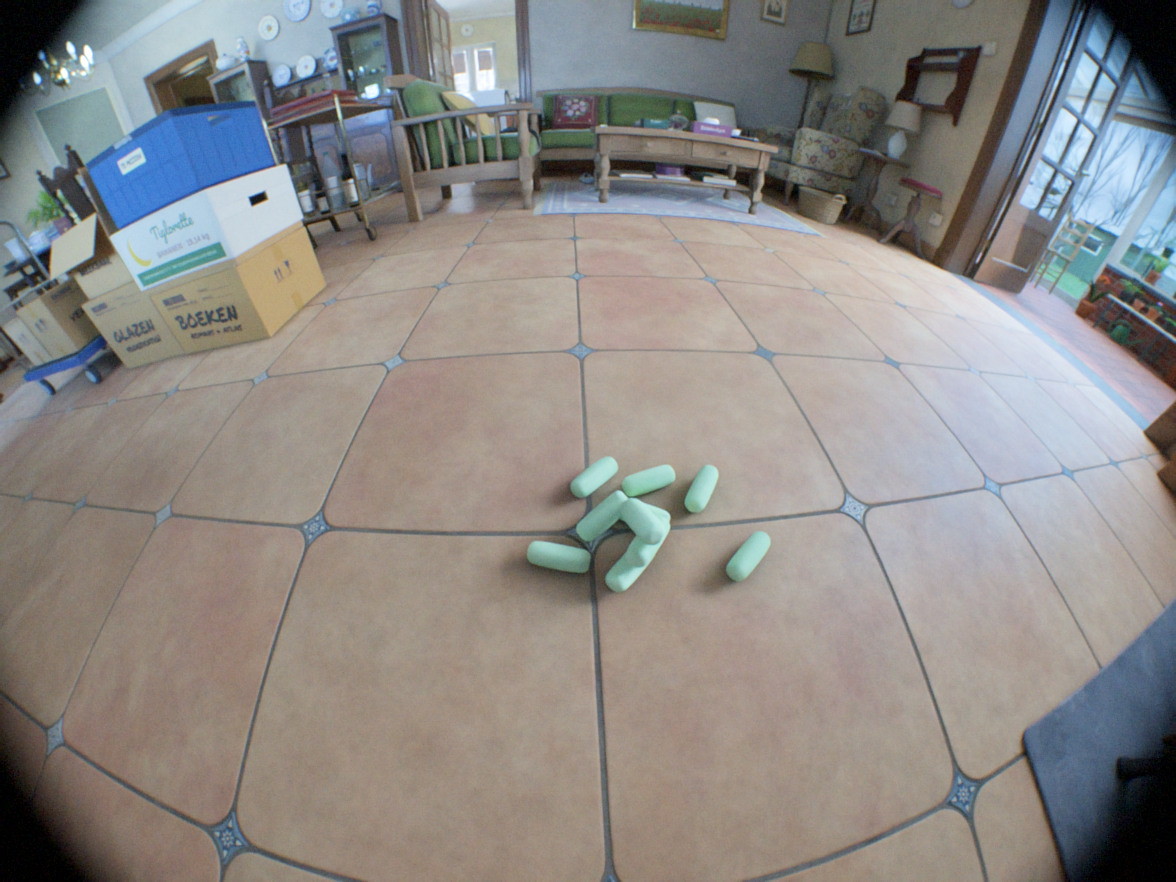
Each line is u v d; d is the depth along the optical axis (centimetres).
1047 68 70.7
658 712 34.4
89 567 37.1
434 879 21.1
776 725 32.2
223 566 42.7
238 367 83.0
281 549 46.1
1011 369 89.9
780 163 235.1
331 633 38.5
